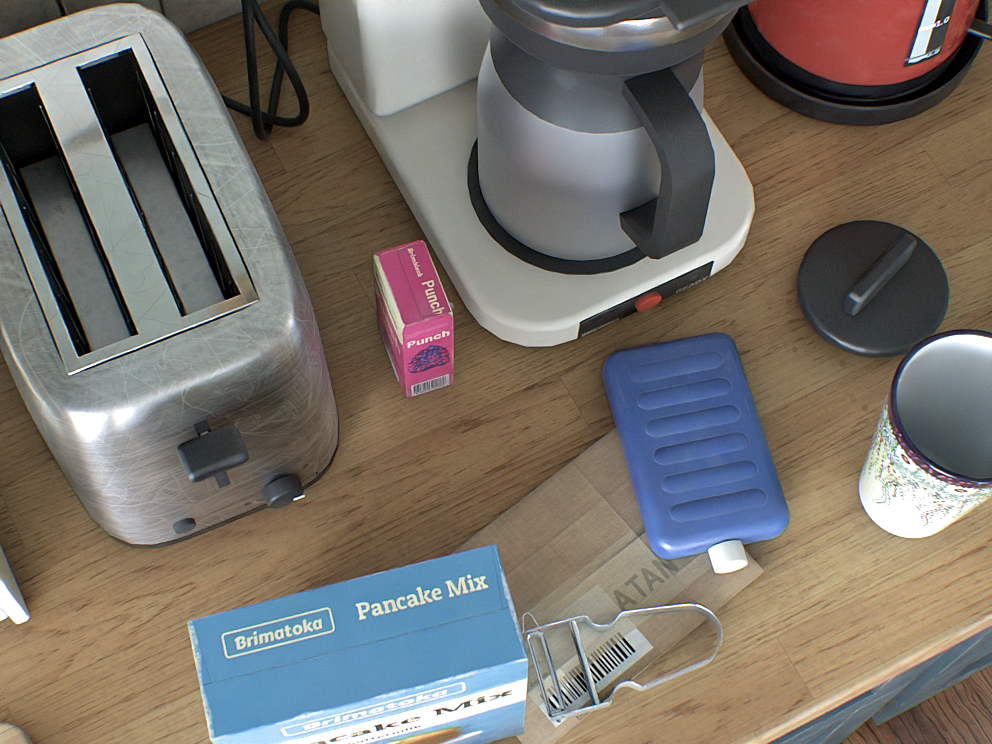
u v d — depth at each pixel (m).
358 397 1.051
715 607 0.994
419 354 0.991
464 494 1.026
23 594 0.999
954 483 0.881
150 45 0.928
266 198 0.901
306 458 0.977
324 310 1.074
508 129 0.941
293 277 0.877
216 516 0.989
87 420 0.844
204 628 0.781
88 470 0.887
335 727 0.801
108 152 0.900
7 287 0.868
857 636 0.992
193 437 0.883
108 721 0.969
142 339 0.856
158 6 1.115
